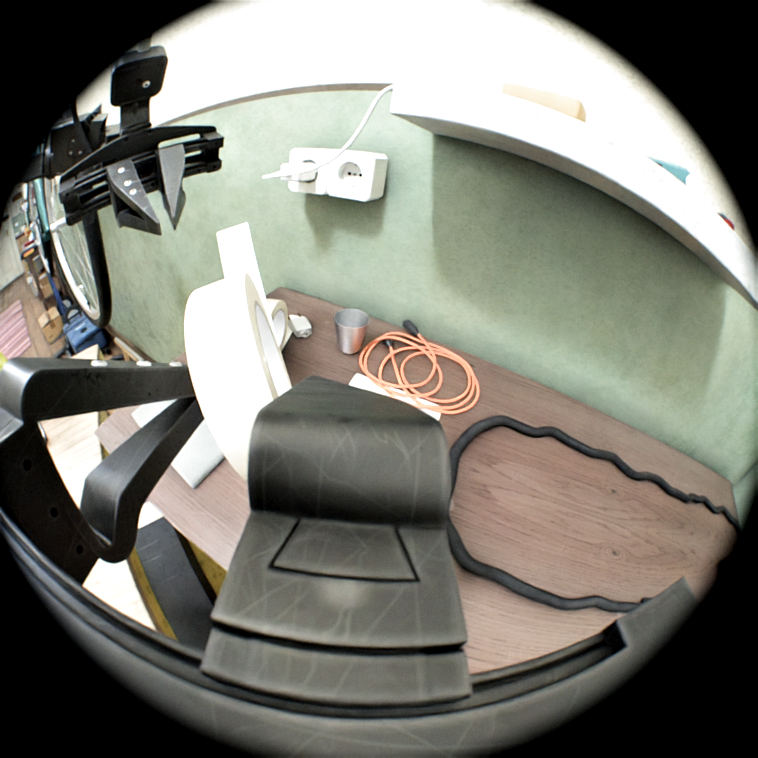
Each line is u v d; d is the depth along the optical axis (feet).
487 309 1.430
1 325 4.663
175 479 0.835
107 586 0.568
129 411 0.985
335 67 0.896
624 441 1.205
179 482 0.831
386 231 1.408
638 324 1.050
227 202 1.669
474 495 0.957
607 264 0.994
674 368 1.027
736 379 0.753
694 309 0.812
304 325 1.487
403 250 1.436
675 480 1.000
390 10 0.586
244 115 1.205
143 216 0.419
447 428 1.172
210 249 2.012
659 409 1.192
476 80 0.753
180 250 2.179
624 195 0.585
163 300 2.829
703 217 0.350
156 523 2.170
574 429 1.239
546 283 1.204
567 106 0.447
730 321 0.674
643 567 0.673
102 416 1.187
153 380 0.204
